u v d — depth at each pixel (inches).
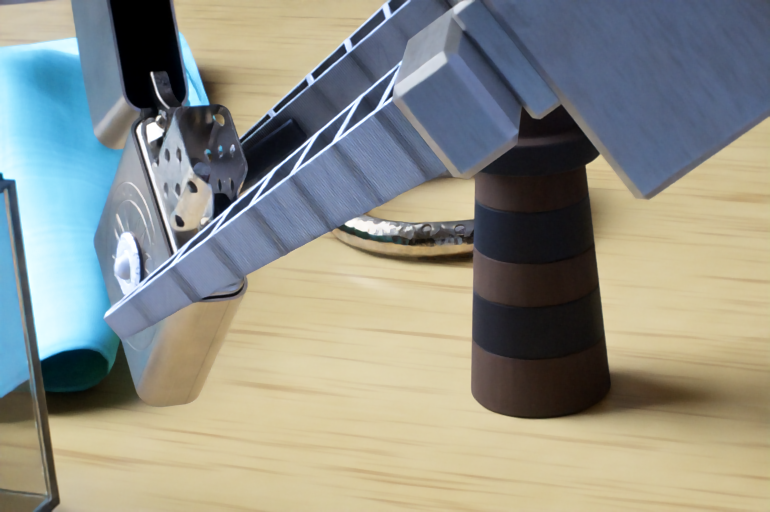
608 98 13.29
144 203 15.34
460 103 12.88
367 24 16.47
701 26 13.08
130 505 19.00
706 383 20.43
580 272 19.73
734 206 24.51
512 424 19.94
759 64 13.13
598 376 20.14
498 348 19.93
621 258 23.35
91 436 20.30
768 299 22.10
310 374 21.23
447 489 18.89
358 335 21.99
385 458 19.50
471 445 19.62
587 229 19.75
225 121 15.00
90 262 21.93
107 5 15.73
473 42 13.33
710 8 13.04
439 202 25.25
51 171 23.35
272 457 19.67
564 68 13.25
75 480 19.50
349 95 16.02
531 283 19.61
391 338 21.87
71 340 20.67
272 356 21.67
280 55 31.04
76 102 25.13
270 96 29.33
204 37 32.17
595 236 23.97
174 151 14.84
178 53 15.85
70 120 24.51
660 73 13.21
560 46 13.21
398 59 15.89
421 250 23.48
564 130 19.32
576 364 19.91
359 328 22.15
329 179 13.54
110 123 15.94
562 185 19.41
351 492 18.96
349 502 18.80
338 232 24.07
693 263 23.09
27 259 22.03
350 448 19.73
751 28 13.06
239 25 32.62
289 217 13.77
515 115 13.13
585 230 19.71
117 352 22.01
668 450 19.26
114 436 20.27
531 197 19.37
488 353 20.04
